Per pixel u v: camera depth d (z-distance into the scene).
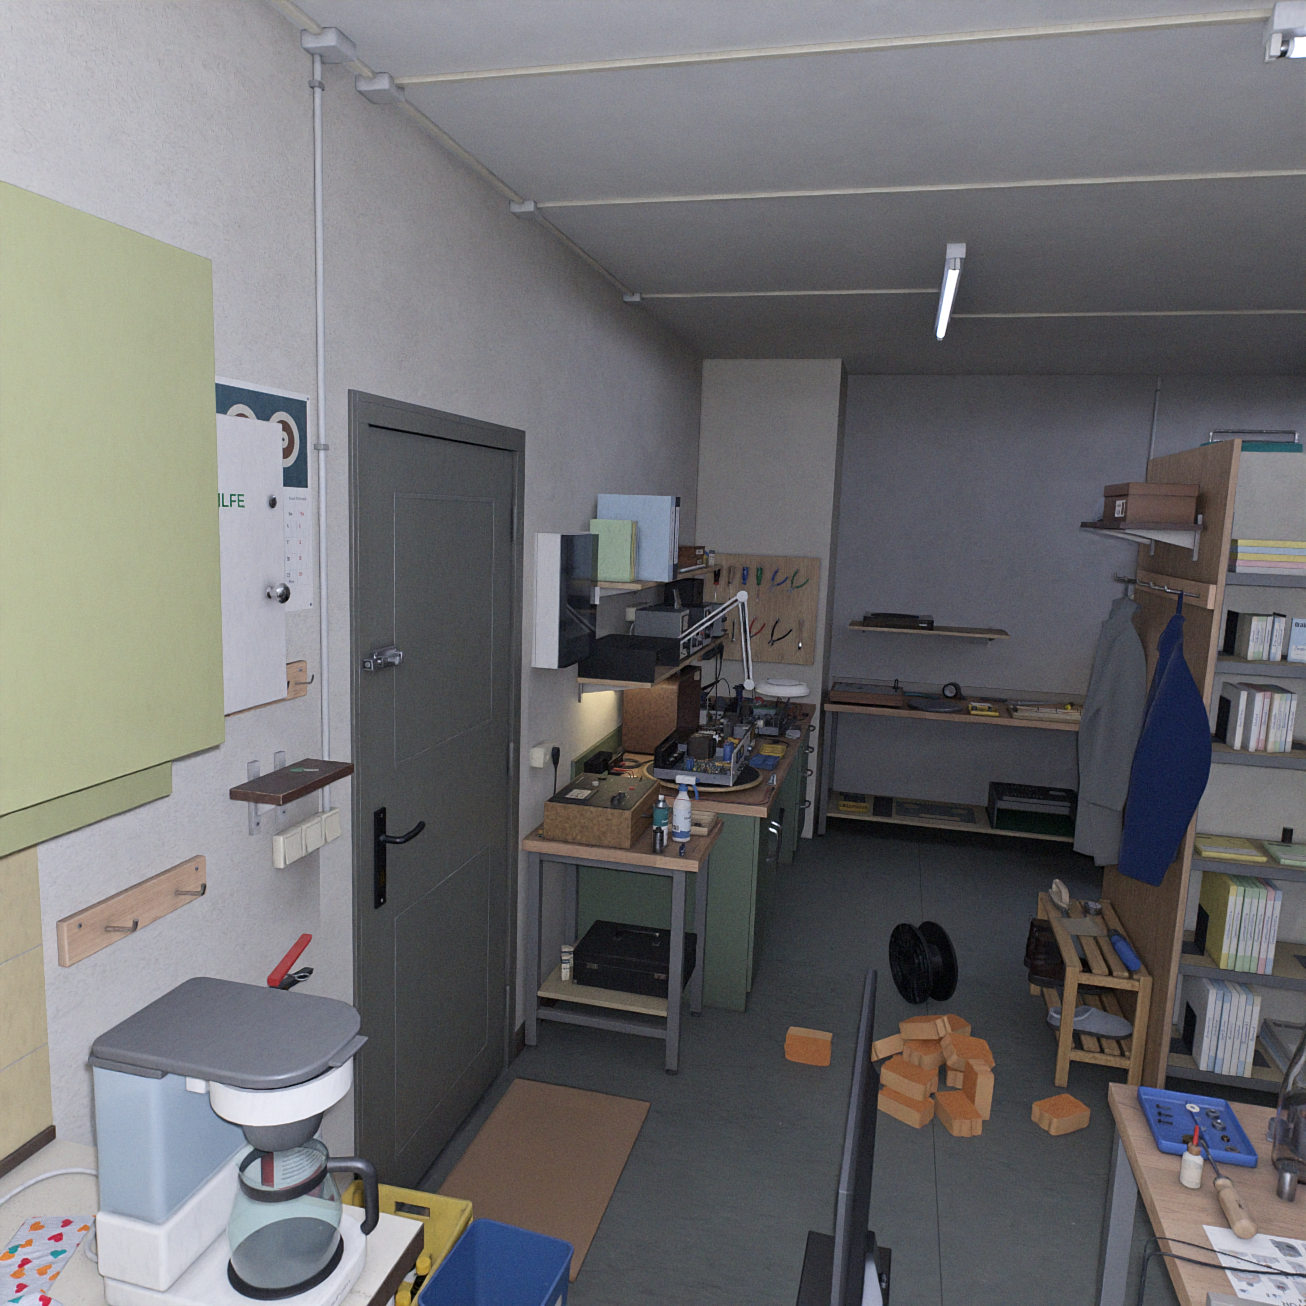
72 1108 1.480
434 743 2.583
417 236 2.304
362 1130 2.326
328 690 2.038
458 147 2.370
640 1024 3.273
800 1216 2.614
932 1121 3.049
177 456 1.151
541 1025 3.533
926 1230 2.579
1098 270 3.325
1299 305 3.725
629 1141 2.874
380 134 2.118
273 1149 1.113
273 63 1.759
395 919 2.437
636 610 4.130
